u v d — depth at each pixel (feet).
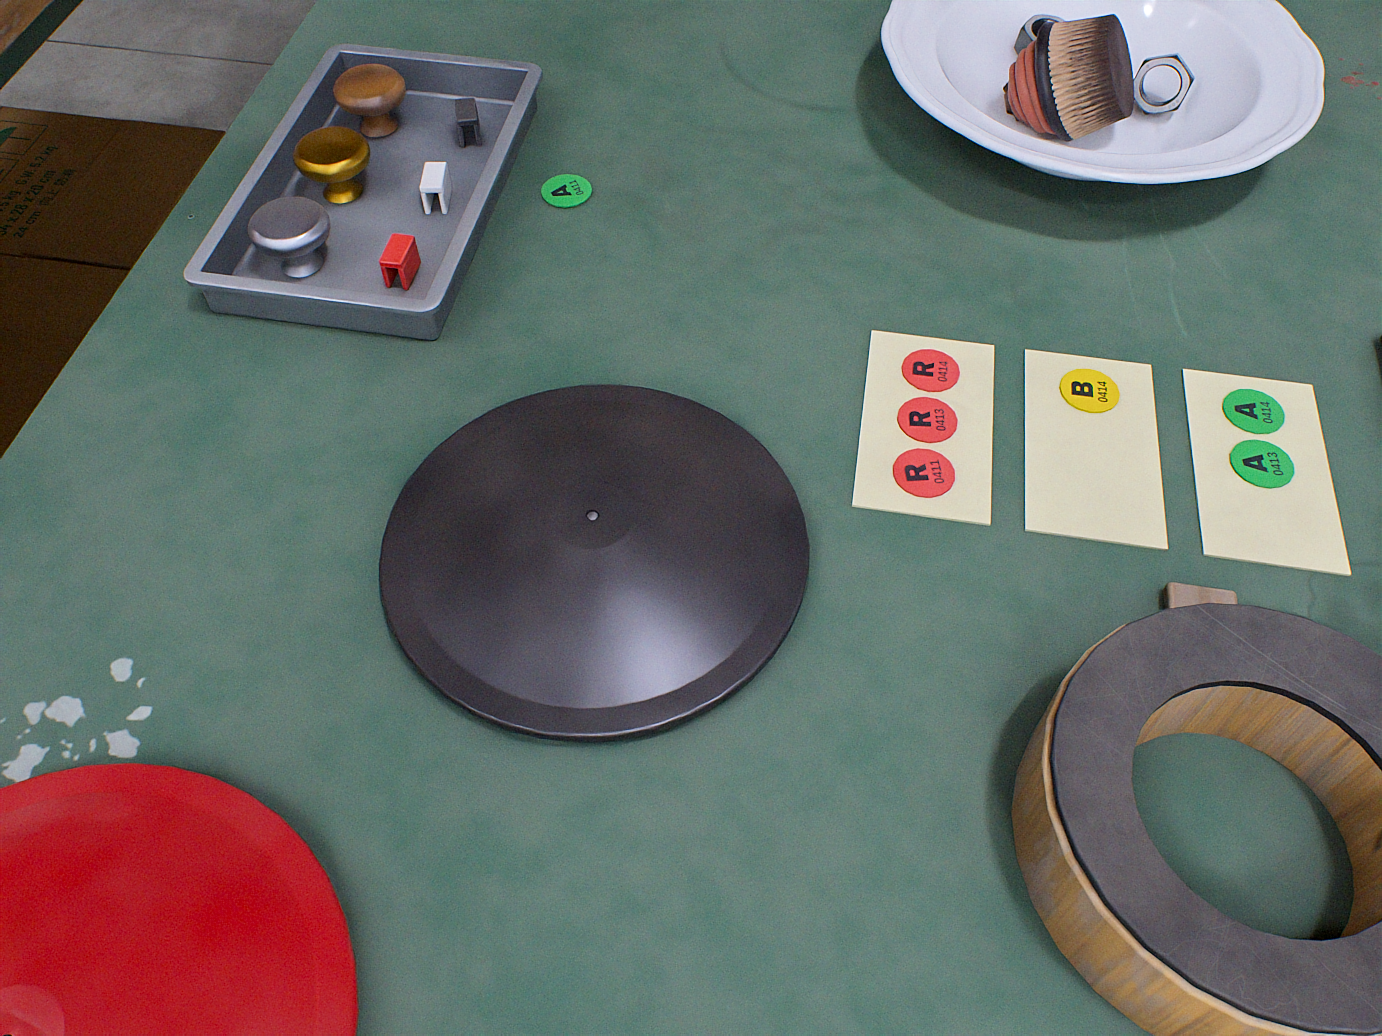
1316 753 1.343
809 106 2.214
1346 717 1.284
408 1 2.439
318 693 1.455
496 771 1.392
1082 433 1.711
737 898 1.301
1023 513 1.628
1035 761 1.283
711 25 2.385
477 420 1.682
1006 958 1.262
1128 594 1.546
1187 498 1.644
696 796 1.373
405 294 1.882
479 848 1.335
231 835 1.301
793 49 2.332
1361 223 2.008
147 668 1.476
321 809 1.363
